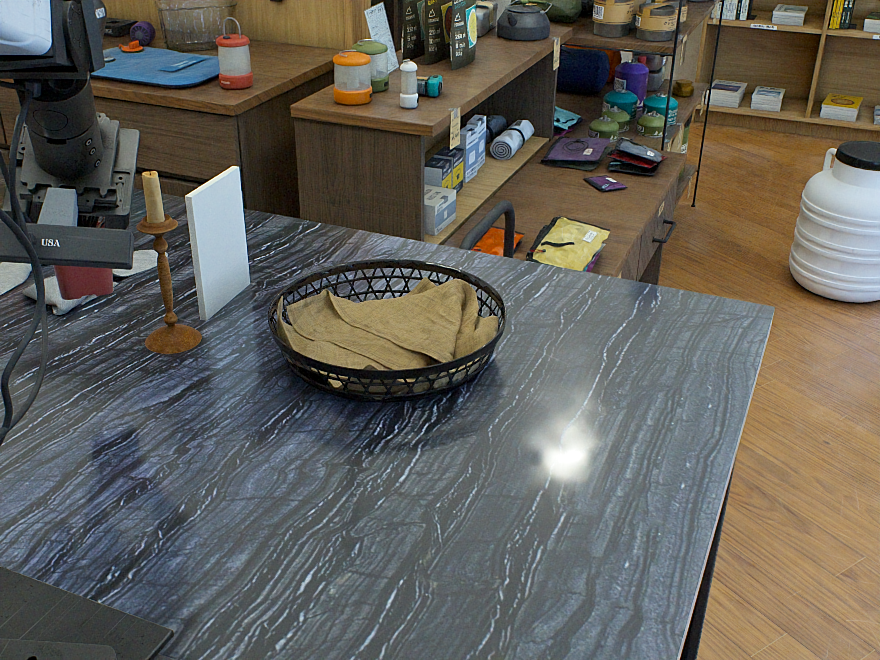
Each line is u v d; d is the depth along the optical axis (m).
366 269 1.218
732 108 4.464
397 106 1.955
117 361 1.018
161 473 0.854
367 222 2.022
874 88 4.469
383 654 0.679
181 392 0.968
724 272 3.151
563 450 0.890
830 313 2.912
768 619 1.836
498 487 0.842
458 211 2.266
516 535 0.788
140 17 2.562
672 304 1.144
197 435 0.904
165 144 2.081
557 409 0.948
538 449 0.891
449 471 0.861
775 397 2.506
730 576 1.935
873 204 2.795
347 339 1.043
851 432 2.373
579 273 1.214
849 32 4.129
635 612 0.716
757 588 1.907
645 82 3.099
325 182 2.019
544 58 2.647
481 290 1.087
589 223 2.211
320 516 0.806
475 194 2.361
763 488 2.180
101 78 2.117
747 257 3.254
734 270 3.165
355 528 0.794
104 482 0.842
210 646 0.684
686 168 3.541
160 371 1.002
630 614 0.714
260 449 0.886
